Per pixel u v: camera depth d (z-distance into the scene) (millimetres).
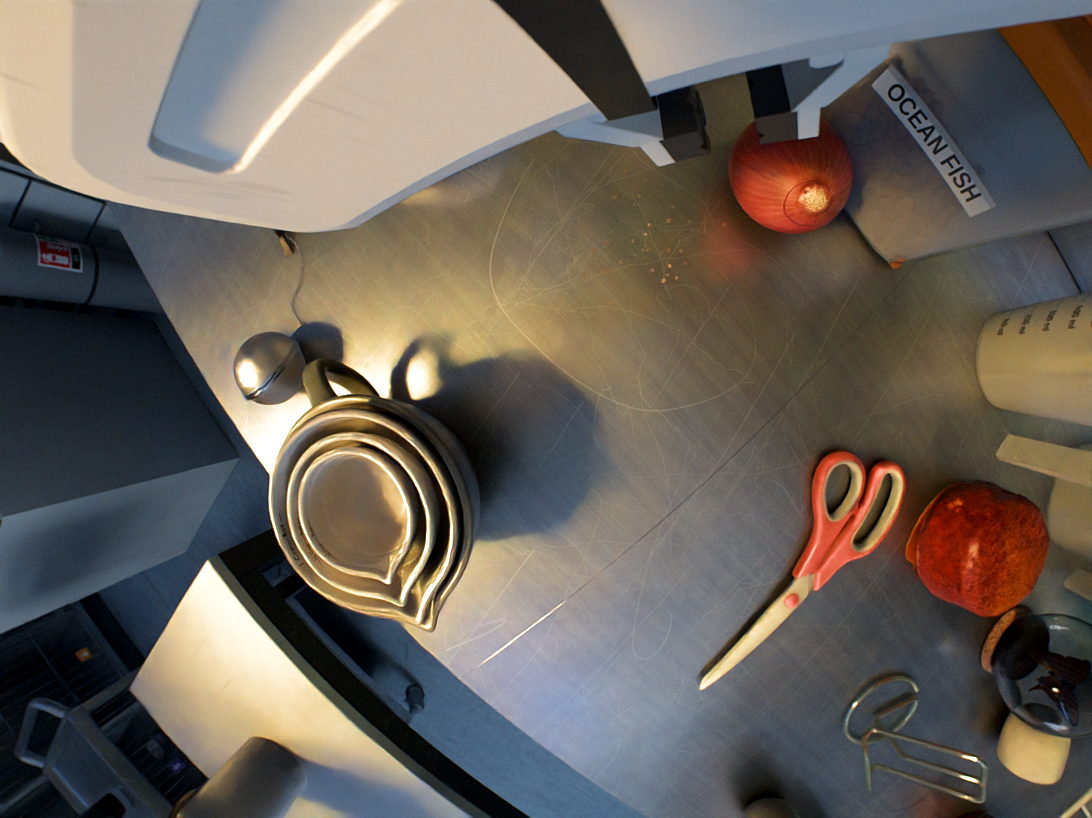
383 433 217
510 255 247
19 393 631
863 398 243
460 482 183
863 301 237
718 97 228
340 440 180
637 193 239
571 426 255
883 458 246
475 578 270
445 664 279
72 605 1227
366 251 251
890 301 235
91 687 1279
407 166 67
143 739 1212
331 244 252
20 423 604
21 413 616
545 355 252
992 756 267
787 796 279
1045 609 248
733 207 236
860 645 260
